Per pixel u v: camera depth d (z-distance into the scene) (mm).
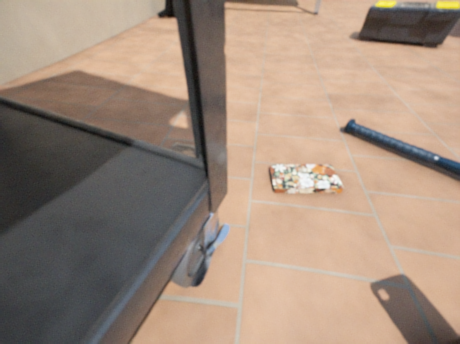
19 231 253
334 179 573
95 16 1307
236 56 1312
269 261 430
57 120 400
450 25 1355
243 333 352
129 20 1601
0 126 386
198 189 299
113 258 231
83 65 1087
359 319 374
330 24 1938
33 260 231
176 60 1218
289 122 803
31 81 934
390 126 799
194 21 168
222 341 345
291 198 544
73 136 375
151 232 252
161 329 354
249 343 345
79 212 270
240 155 658
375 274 425
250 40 1560
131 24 1624
